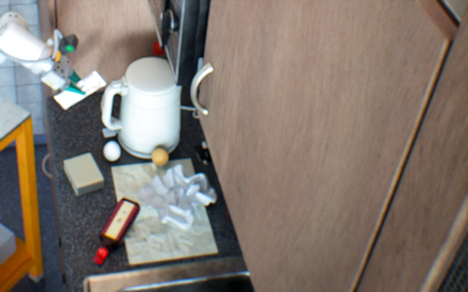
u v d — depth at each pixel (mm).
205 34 1389
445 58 591
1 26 1898
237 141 1180
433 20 600
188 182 1914
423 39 613
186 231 1820
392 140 677
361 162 744
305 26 868
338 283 818
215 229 1830
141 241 1790
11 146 3244
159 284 1699
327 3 801
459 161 571
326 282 852
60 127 2073
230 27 1176
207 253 1773
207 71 1305
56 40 1821
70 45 1829
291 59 920
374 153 714
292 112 929
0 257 2507
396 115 667
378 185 710
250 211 1135
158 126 1937
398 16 652
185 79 1448
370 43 708
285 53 940
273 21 976
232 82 1186
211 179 1955
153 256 1758
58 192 1896
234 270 1738
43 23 2444
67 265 1728
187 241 1797
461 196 571
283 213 986
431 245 619
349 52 755
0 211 2975
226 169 1257
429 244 622
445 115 587
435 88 610
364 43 721
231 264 1750
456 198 578
